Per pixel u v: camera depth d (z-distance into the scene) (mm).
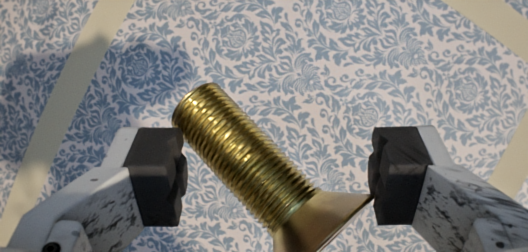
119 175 85
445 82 393
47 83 437
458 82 391
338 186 412
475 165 396
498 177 394
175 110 104
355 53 400
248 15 407
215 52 414
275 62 409
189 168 427
